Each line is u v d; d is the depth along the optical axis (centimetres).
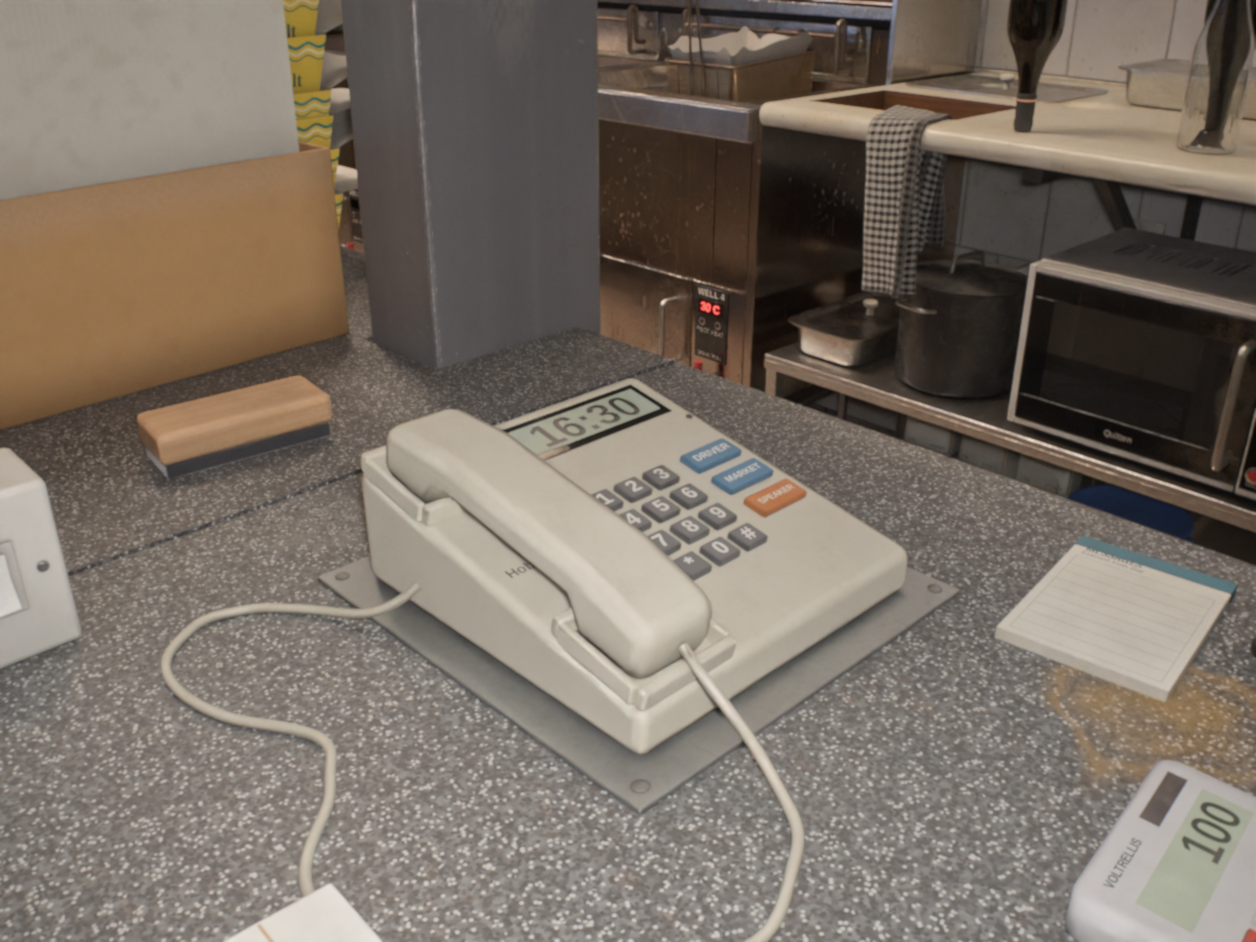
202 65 85.2
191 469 73.4
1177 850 40.6
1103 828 44.3
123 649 55.6
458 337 91.7
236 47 86.7
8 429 80.2
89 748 48.8
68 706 51.5
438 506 55.2
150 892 41.4
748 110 203.4
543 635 50.3
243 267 89.7
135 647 55.8
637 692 46.6
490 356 93.4
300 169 90.5
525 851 43.5
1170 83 194.9
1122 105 202.0
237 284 89.8
